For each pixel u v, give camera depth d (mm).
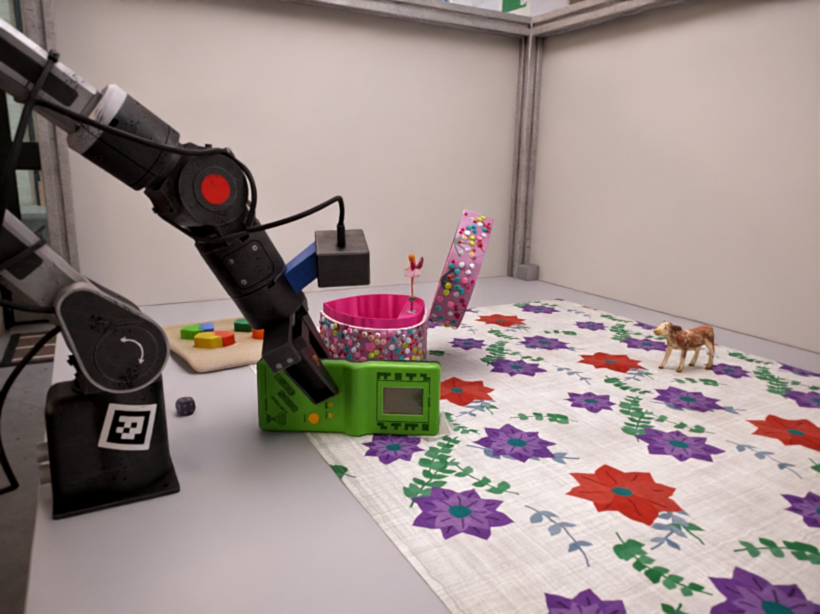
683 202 1096
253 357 798
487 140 1405
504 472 531
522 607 368
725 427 637
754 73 962
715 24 1012
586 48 1268
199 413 642
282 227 1209
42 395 2601
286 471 526
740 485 518
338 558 411
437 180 1362
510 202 1475
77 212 1029
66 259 1008
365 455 555
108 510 461
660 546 431
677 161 1100
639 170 1176
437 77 1309
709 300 1068
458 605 368
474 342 925
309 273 533
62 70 408
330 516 460
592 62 1257
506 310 1140
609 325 1047
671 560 416
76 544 419
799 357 893
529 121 1404
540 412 664
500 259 1496
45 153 956
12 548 1579
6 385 429
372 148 1269
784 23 915
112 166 443
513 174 1455
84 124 420
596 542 434
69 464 457
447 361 831
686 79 1069
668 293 1142
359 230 567
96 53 995
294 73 1158
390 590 381
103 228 1053
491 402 689
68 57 977
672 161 1109
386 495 489
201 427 609
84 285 427
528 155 1434
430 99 1311
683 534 446
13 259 405
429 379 582
